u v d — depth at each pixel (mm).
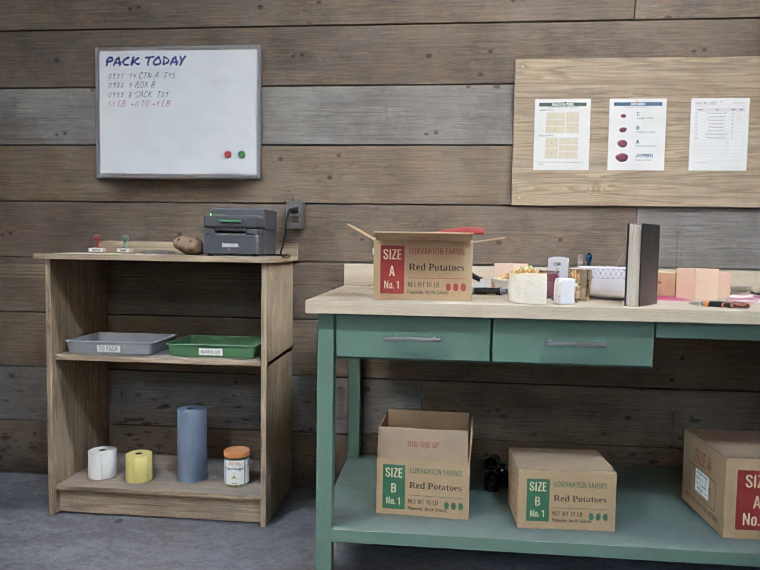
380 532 1984
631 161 2566
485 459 2711
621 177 2574
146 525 2395
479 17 2608
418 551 2223
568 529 2018
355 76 2671
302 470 2790
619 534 1992
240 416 2803
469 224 2660
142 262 2805
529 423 2683
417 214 2678
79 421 2616
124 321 2827
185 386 2819
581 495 2009
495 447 2704
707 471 2092
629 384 2634
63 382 2498
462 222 2662
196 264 2782
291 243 2736
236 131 2713
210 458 2799
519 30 2598
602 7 2560
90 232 2819
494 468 2328
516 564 2142
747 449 2048
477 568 2111
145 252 2629
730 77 2513
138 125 2752
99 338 2700
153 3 2733
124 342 2444
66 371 2517
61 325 2477
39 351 2873
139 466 2489
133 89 2745
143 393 2840
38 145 2856
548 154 2595
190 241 2383
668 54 2548
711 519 2057
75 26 2772
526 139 2601
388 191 2685
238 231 2416
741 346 2583
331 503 1994
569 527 2017
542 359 1906
